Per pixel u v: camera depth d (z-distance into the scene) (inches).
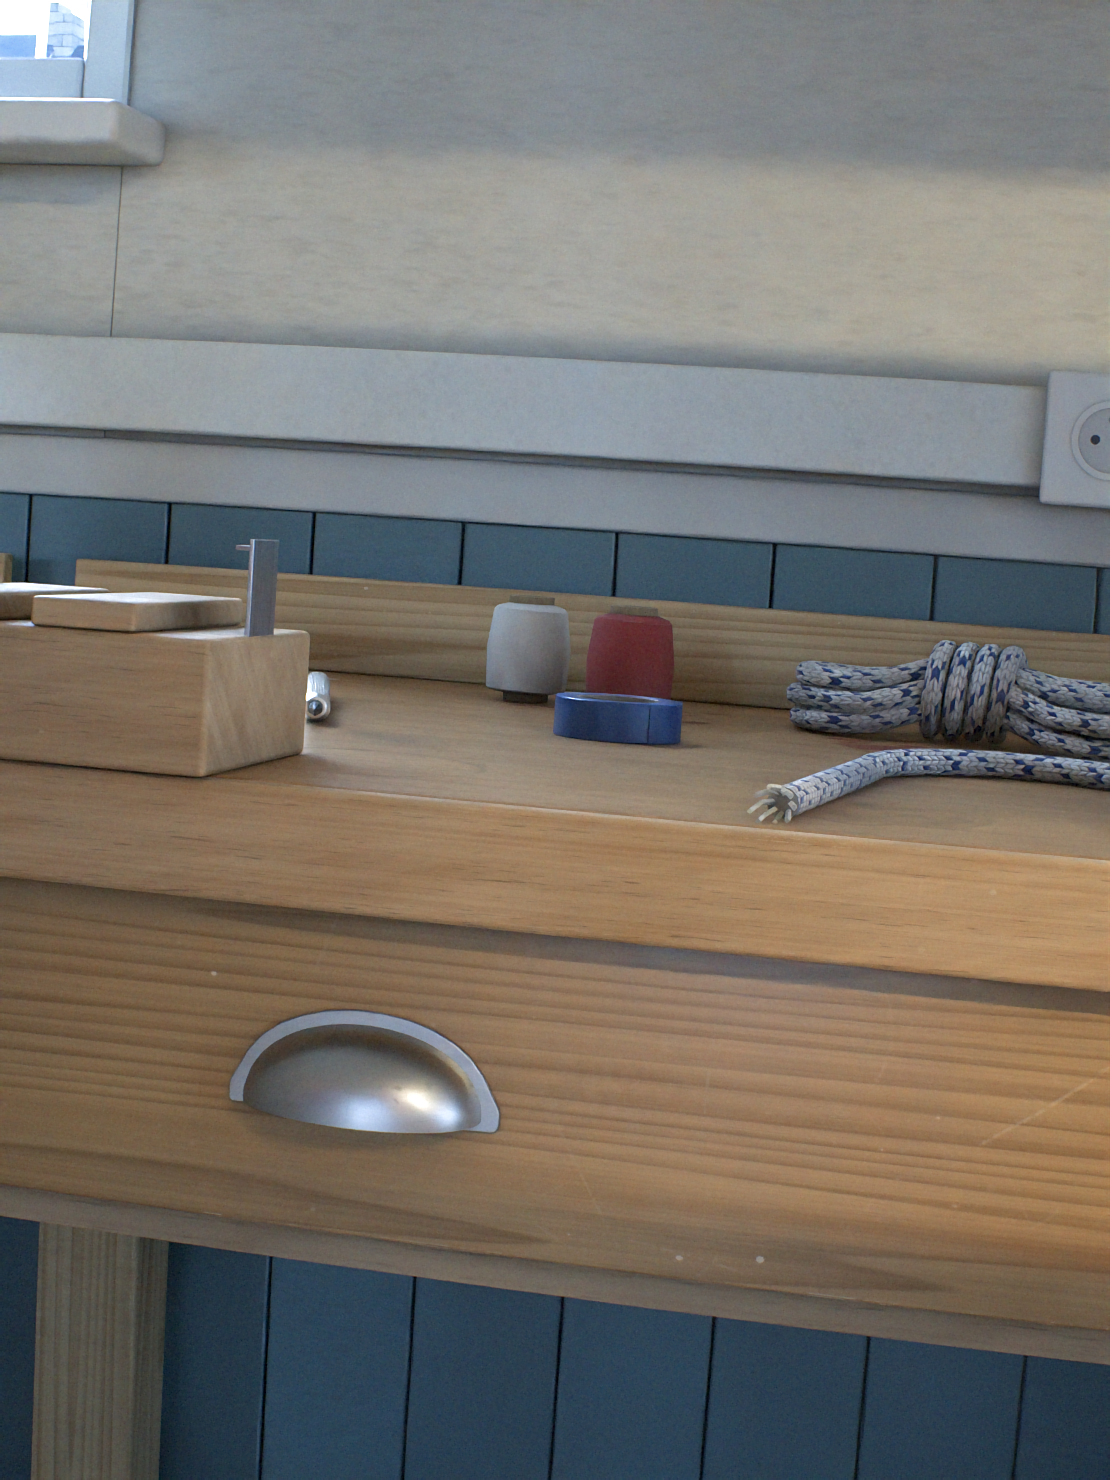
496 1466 61.99
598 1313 61.12
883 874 32.17
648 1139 34.08
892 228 57.81
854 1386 59.79
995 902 31.87
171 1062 35.56
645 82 58.84
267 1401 63.23
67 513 62.73
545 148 59.49
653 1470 61.09
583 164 59.32
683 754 43.42
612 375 58.61
